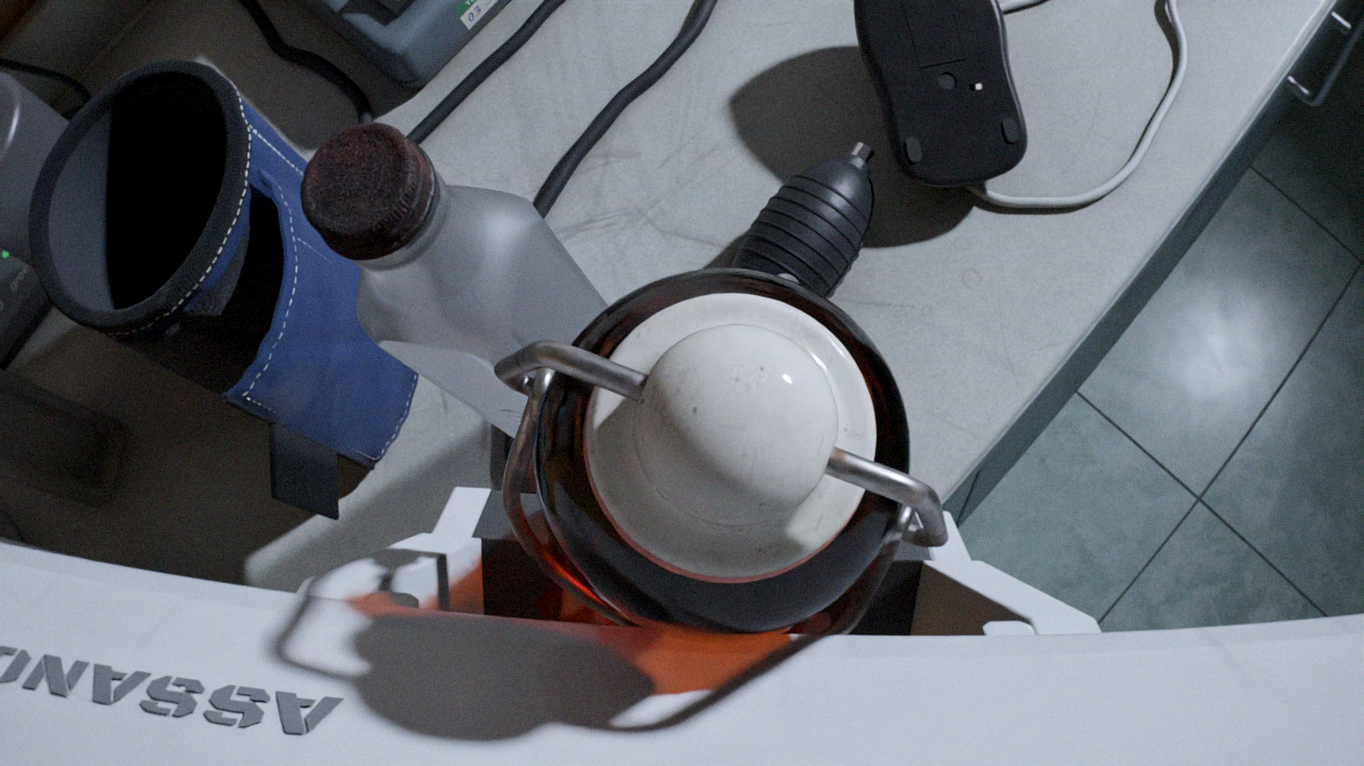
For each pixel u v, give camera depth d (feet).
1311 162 4.248
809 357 0.251
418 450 1.512
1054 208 1.462
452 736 0.267
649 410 0.244
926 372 1.424
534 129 1.640
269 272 1.271
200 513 1.541
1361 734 0.259
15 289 1.645
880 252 1.486
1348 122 4.268
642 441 0.245
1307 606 3.697
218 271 1.192
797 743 0.273
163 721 0.254
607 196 1.583
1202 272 4.198
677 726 0.278
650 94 1.624
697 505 0.242
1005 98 1.412
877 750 0.270
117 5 1.838
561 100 1.648
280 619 0.310
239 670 0.282
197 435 1.583
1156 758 0.261
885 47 1.433
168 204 1.492
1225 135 1.449
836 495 0.263
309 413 1.274
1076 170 1.473
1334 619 0.328
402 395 1.471
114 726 0.247
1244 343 4.075
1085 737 0.272
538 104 1.653
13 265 1.663
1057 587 3.931
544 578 0.442
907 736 0.276
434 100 1.691
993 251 1.459
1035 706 0.288
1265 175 4.271
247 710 0.263
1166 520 3.926
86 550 1.558
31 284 1.642
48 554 0.330
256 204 1.229
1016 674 0.303
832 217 1.383
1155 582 3.860
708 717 0.283
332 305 1.257
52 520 1.587
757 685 0.298
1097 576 3.913
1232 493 3.903
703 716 0.283
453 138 1.661
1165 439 4.024
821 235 1.375
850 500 0.263
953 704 0.290
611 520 0.271
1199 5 1.520
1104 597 3.883
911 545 0.449
